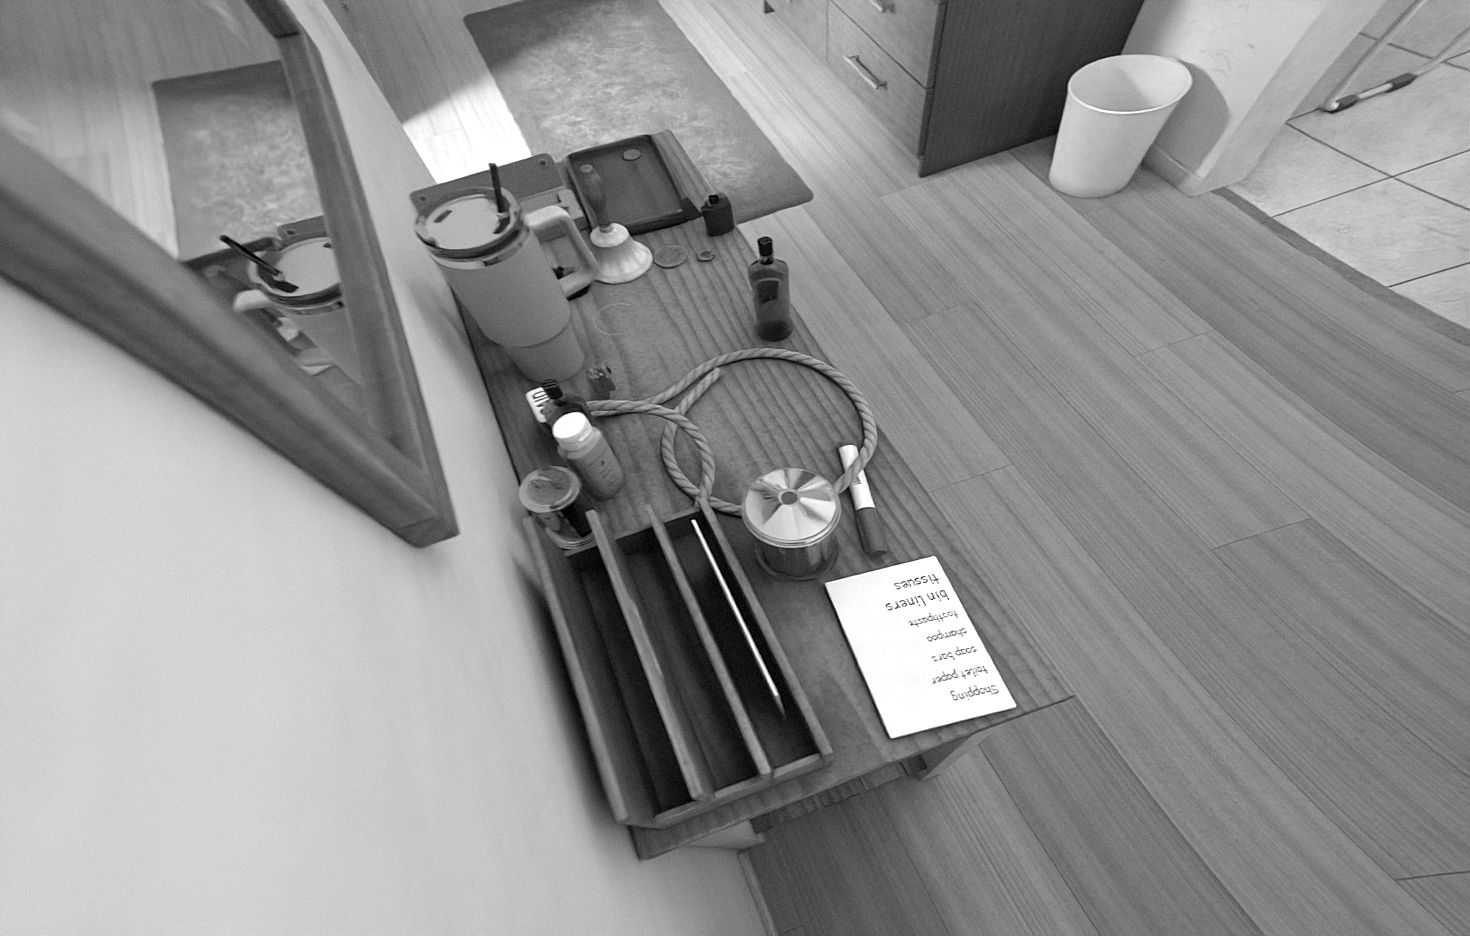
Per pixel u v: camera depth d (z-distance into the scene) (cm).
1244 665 139.0
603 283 96.8
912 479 76.3
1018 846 127.3
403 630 37.2
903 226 209.9
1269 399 167.8
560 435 67.6
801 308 197.4
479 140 253.4
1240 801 128.5
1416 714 134.0
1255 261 189.3
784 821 117.5
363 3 308.6
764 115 244.5
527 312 75.7
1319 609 143.2
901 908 124.5
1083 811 129.1
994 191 213.4
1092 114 185.8
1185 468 160.8
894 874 126.8
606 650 68.1
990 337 185.3
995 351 182.8
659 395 84.3
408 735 33.1
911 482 76.1
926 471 166.7
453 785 35.2
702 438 76.0
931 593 68.7
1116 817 128.3
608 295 95.5
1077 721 136.3
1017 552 154.3
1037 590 149.6
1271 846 125.6
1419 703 134.8
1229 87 184.2
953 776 133.4
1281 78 177.0
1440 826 126.9
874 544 71.0
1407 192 195.3
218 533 26.4
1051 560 152.7
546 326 78.6
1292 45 170.6
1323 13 165.8
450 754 36.3
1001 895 124.2
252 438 31.6
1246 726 133.9
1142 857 125.5
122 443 24.1
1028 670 65.1
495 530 63.5
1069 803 129.8
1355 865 124.6
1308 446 160.9
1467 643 139.3
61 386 23.1
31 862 17.4
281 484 32.1
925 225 209.2
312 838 24.6
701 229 100.4
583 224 102.2
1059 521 157.1
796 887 127.2
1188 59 190.7
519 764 44.7
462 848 33.7
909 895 125.2
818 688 66.0
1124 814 128.4
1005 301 191.1
